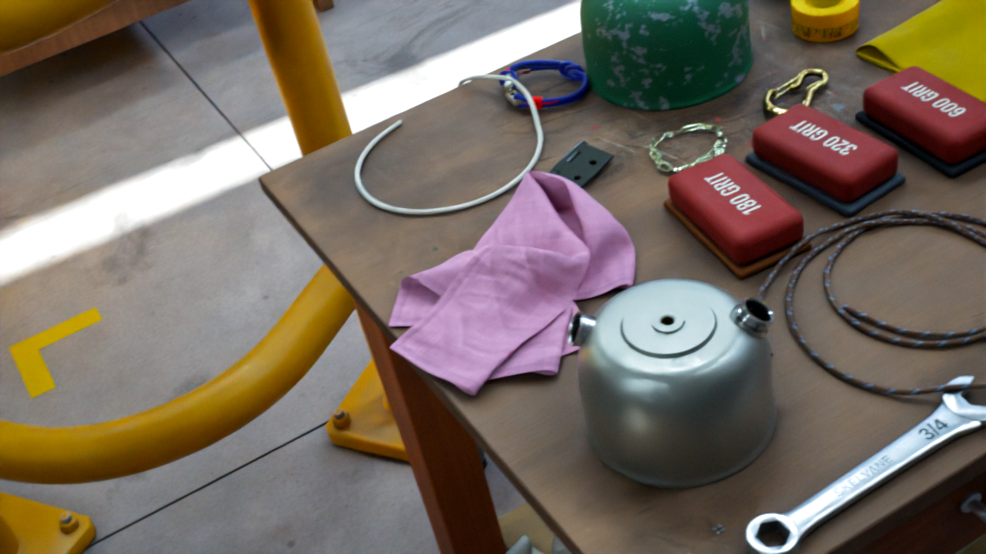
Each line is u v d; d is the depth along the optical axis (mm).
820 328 940
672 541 818
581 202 1038
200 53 3306
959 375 883
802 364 915
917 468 829
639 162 1132
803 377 906
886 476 819
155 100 3160
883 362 904
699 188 1030
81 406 2349
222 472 2162
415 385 1324
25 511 2128
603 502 852
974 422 840
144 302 2552
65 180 2950
